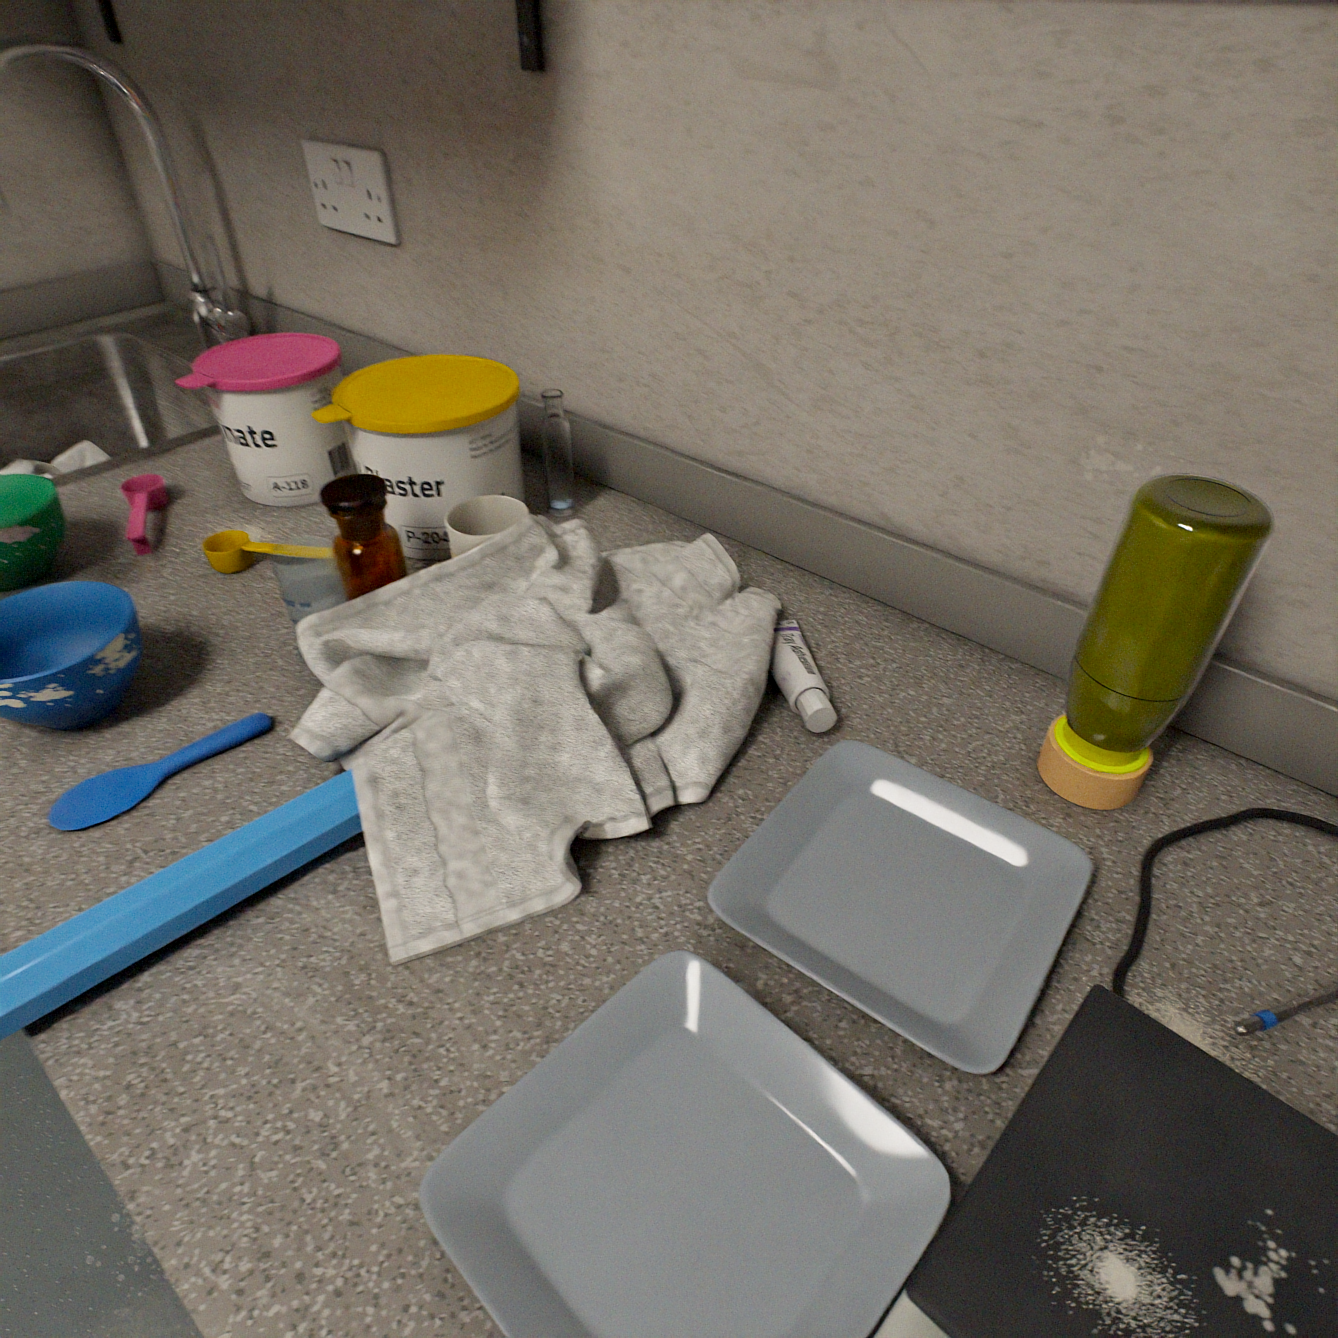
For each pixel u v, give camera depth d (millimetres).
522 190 745
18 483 724
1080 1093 303
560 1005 420
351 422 670
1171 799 526
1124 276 478
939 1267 262
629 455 802
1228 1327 249
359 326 1022
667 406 755
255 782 535
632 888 474
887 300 576
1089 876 452
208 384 729
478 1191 342
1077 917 460
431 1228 323
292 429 769
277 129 940
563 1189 348
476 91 725
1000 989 411
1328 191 404
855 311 595
